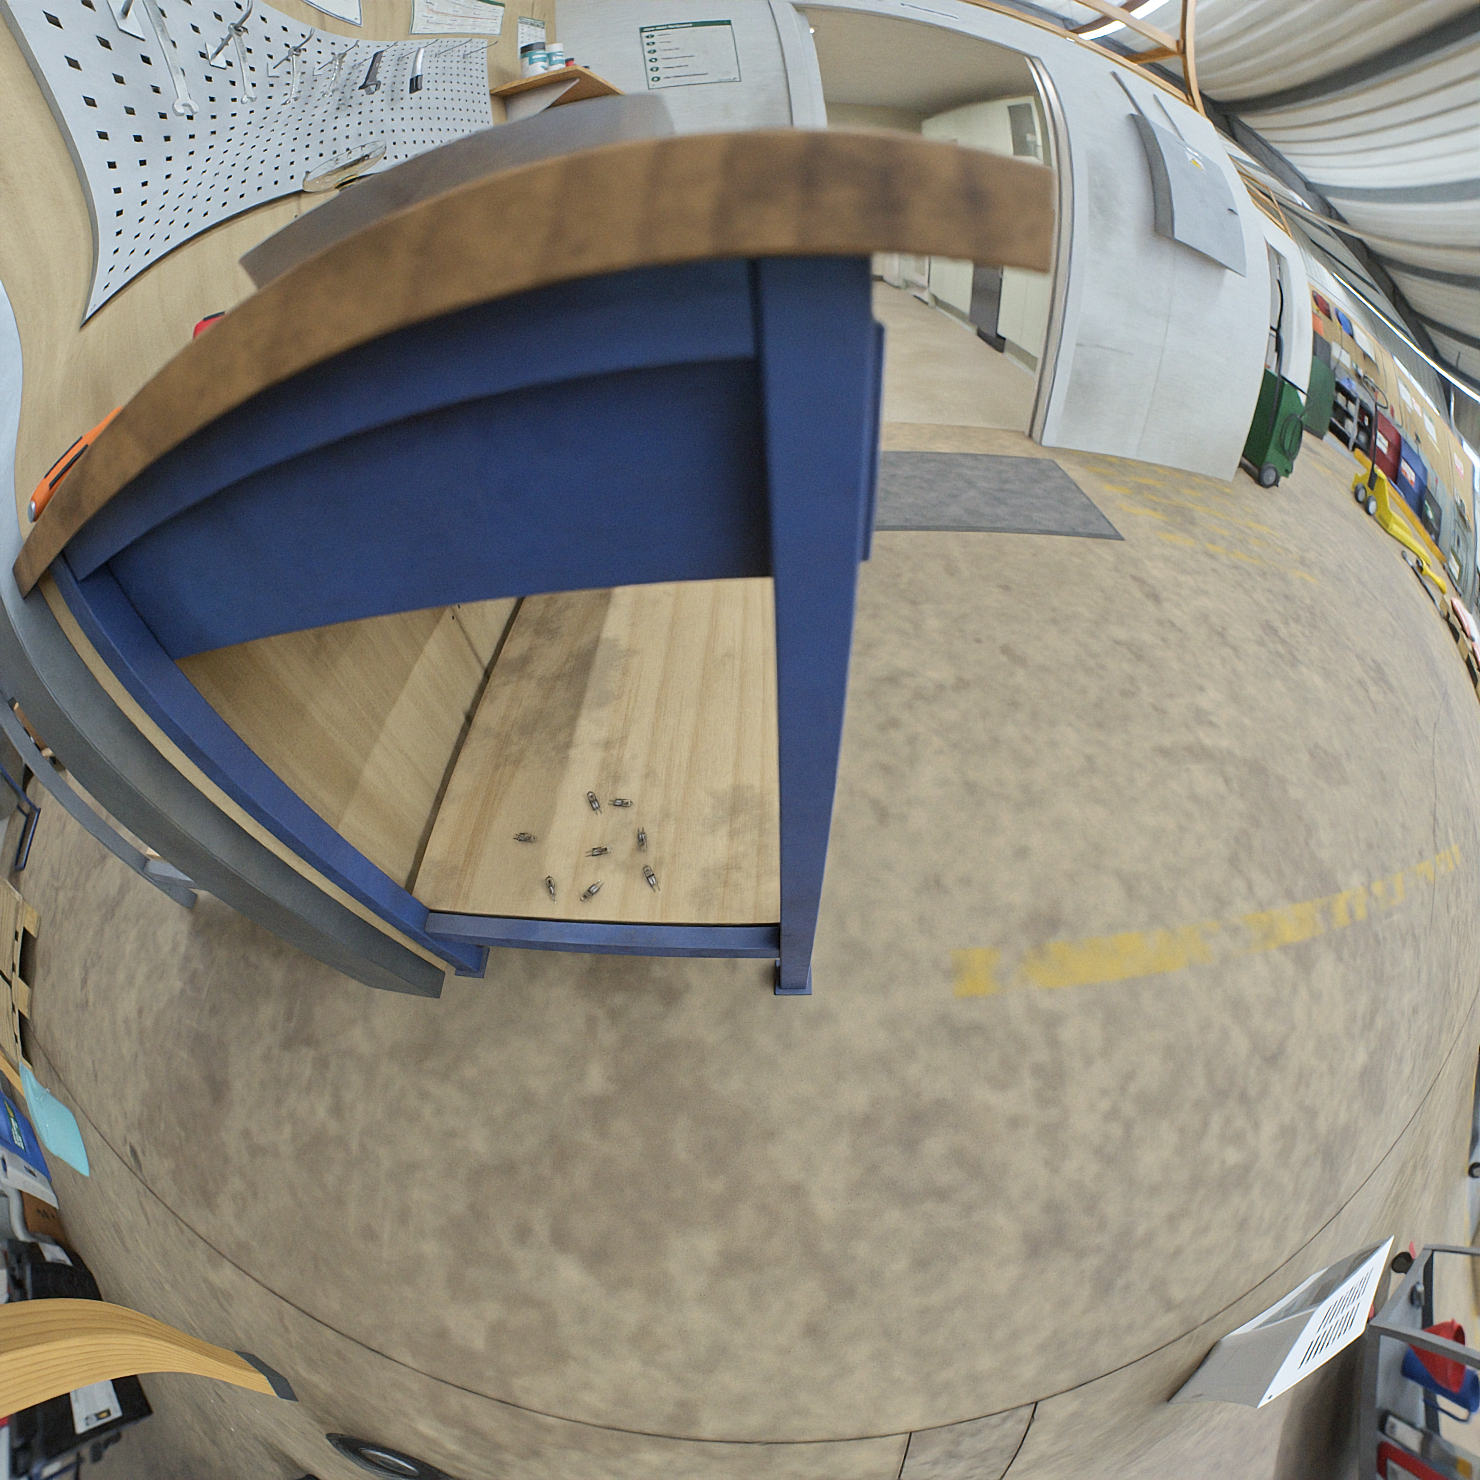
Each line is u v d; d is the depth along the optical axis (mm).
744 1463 367
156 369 258
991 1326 482
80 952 882
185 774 409
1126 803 950
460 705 972
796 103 948
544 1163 688
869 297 148
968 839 946
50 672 229
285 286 106
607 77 829
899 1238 592
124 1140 581
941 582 1379
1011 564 1416
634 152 93
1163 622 1247
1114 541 1481
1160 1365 300
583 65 752
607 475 247
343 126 243
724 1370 490
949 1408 398
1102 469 1800
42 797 1326
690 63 794
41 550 149
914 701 1144
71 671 257
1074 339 1530
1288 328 2049
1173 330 1366
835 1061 754
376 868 633
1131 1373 323
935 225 106
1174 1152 577
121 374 205
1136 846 895
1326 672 1103
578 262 121
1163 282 1209
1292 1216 390
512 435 229
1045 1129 650
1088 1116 647
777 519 223
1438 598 1426
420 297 123
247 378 130
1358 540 1634
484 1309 543
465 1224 627
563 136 127
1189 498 1684
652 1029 805
